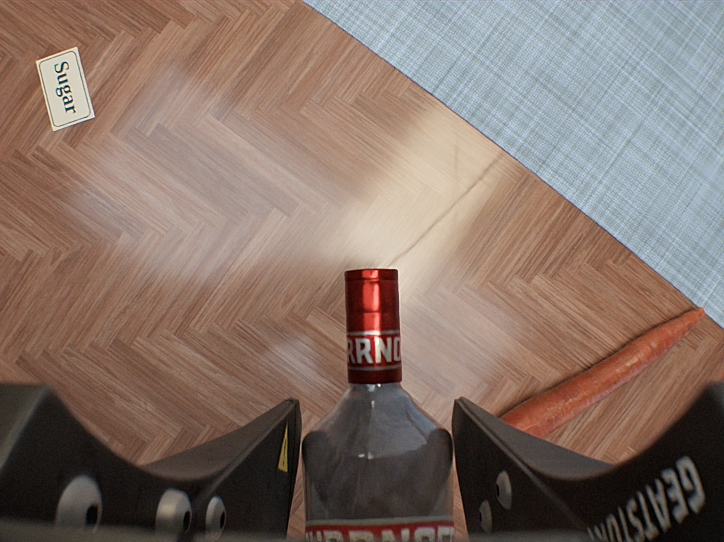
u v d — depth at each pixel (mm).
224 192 369
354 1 367
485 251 379
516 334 382
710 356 390
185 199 368
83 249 366
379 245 375
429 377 380
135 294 368
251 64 367
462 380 381
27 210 363
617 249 383
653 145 380
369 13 368
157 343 370
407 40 369
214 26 365
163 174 366
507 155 377
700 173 383
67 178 363
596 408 387
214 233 370
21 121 360
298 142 370
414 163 374
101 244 366
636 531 51
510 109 374
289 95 369
